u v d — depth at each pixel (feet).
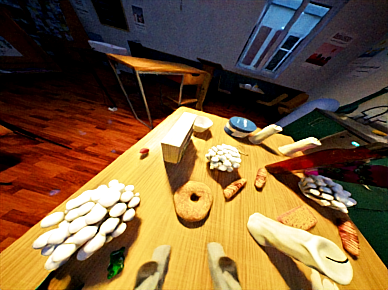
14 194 2.299
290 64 6.895
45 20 7.551
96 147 3.593
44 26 7.772
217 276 0.178
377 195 2.397
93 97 5.932
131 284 0.399
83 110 4.905
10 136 3.248
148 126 4.921
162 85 10.170
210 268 0.223
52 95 5.266
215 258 0.216
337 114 4.609
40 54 6.166
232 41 6.633
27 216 2.102
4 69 5.380
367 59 5.285
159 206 0.605
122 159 0.776
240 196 0.755
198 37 6.871
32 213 2.146
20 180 2.501
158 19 6.605
